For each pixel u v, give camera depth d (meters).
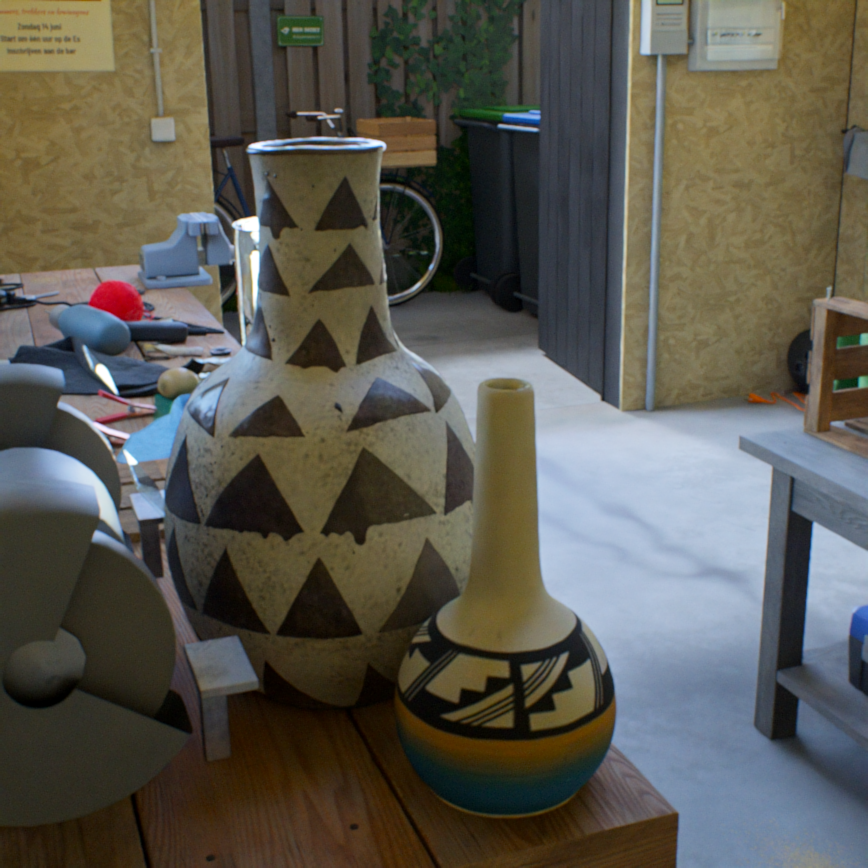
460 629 0.723
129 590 0.668
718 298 4.690
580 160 4.862
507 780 0.700
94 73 3.716
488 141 6.501
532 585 0.721
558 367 5.352
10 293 2.239
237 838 0.715
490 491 0.703
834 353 2.280
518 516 0.706
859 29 4.534
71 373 1.760
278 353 0.801
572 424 4.540
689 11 4.318
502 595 0.716
